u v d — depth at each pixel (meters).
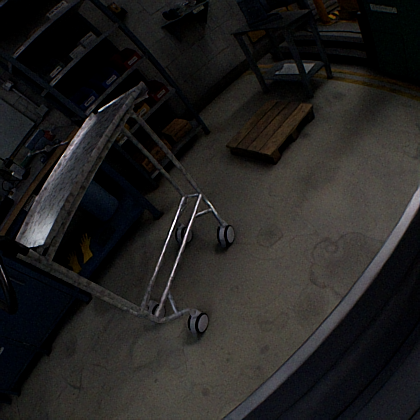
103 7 0.839
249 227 1.299
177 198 1.763
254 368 1.065
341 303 0.055
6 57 0.877
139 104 1.543
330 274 0.947
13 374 2.162
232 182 1.473
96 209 1.828
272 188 1.265
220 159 1.609
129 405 1.447
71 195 0.650
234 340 1.171
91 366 1.772
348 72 1.005
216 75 1.751
